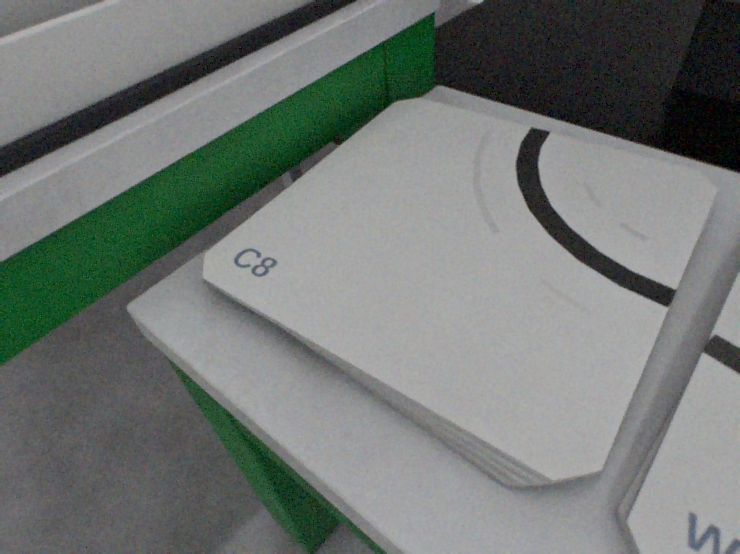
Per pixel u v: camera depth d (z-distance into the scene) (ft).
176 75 1.174
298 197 1.391
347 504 0.909
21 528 2.534
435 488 0.904
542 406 0.911
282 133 1.444
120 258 1.217
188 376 1.353
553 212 1.265
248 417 1.041
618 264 1.129
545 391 0.931
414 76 1.804
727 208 1.341
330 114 1.563
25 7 1.419
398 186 1.390
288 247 1.255
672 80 3.553
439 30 4.465
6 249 0.992
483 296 1.098
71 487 2.658
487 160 1.440
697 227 1.191
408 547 0.842
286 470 1.270
